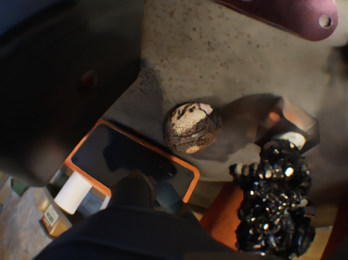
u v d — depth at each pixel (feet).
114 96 0.369
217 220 0.546
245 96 0.356
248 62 0.294
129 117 0.676
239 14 0.234
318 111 0.278
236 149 0.509
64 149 0.282
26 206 3.119
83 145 0.676
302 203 0.198
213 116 0.410
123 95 0.579
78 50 0.204
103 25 0.219
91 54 0.233
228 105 0.400
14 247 2.198
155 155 0.690
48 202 2.141
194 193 1.019
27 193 3.592
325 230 0.630
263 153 0.273
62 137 0.263
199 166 0.710
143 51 0.394
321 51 0.199
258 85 0.319
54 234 1.524
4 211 3.763
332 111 0.257
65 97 0.228
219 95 0.391
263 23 0.225
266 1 0.190
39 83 0.170
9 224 2.977
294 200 0.204
